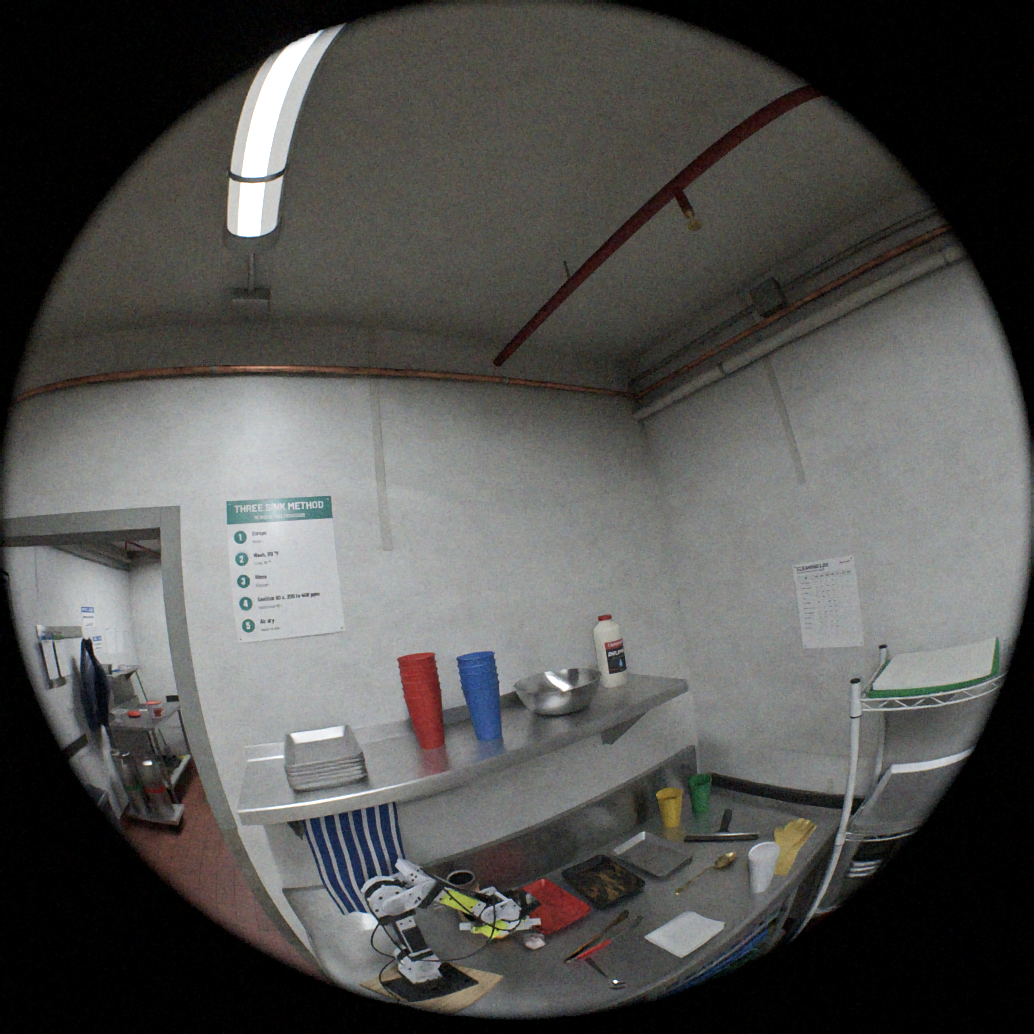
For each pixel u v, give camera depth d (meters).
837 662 1.049
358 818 0.769
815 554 1.132
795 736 1.149
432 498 1.233
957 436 0.714
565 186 0.812
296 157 0.590
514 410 1.440
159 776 2.258
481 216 0.879
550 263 1.089
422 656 1.015
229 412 0.999
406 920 0.560
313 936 0.677
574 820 1.168
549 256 1.058
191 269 0.775
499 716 0.955
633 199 0.863
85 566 2.675
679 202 0.718
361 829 0.763
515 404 1.448
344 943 0.678
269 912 0.677
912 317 0.774
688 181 0.695
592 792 1.254
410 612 1.129
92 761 1.682
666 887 0.881
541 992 0.495
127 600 3.703
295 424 1.084
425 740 0.909
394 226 0.859
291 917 0.706
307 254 0.874
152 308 0.837
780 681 1.224
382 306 1.156
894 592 0.903
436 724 0.922
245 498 0.983
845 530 1.044
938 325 0.702
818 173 0.692
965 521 0.706
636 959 0.584
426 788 0.742
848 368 0.990
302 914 0.710
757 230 0.963
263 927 1.192
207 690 0.830
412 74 0.469
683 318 1.448
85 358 0.778
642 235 0.998
